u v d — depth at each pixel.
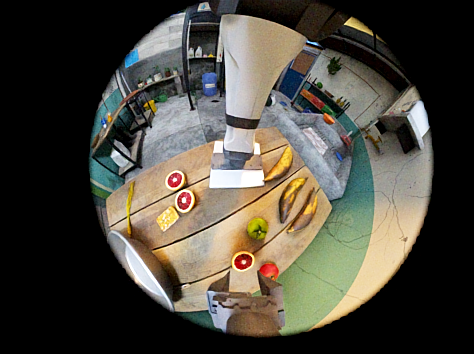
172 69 0.893
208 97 1.784
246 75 0.054
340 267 0.101
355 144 1.089
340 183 0.467
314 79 1.991
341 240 0.189
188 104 1.483
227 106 0.087
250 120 0.105
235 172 0.313
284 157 0.386
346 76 1.204
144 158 0.732
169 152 0.946
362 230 0.150
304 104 2.775
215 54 1.212
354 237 0.156
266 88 0.068
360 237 0.136
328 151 0.785
